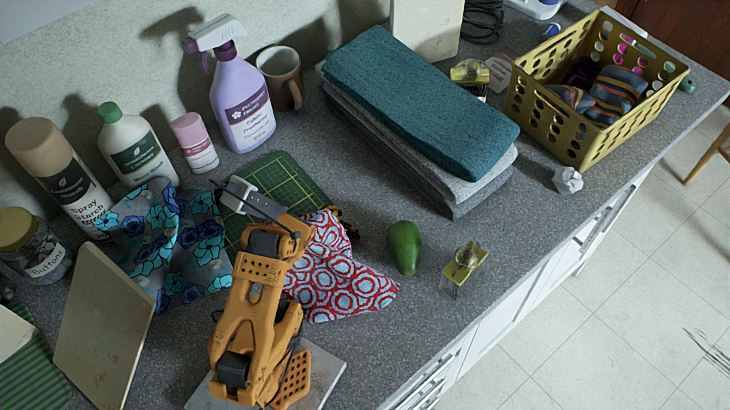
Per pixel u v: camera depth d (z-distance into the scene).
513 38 1.140
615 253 1.877
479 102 0.879
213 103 0.888
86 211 0.824
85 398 0.766
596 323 1.746
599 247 1.890
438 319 0.817
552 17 1.172
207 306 0.836
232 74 0.857
